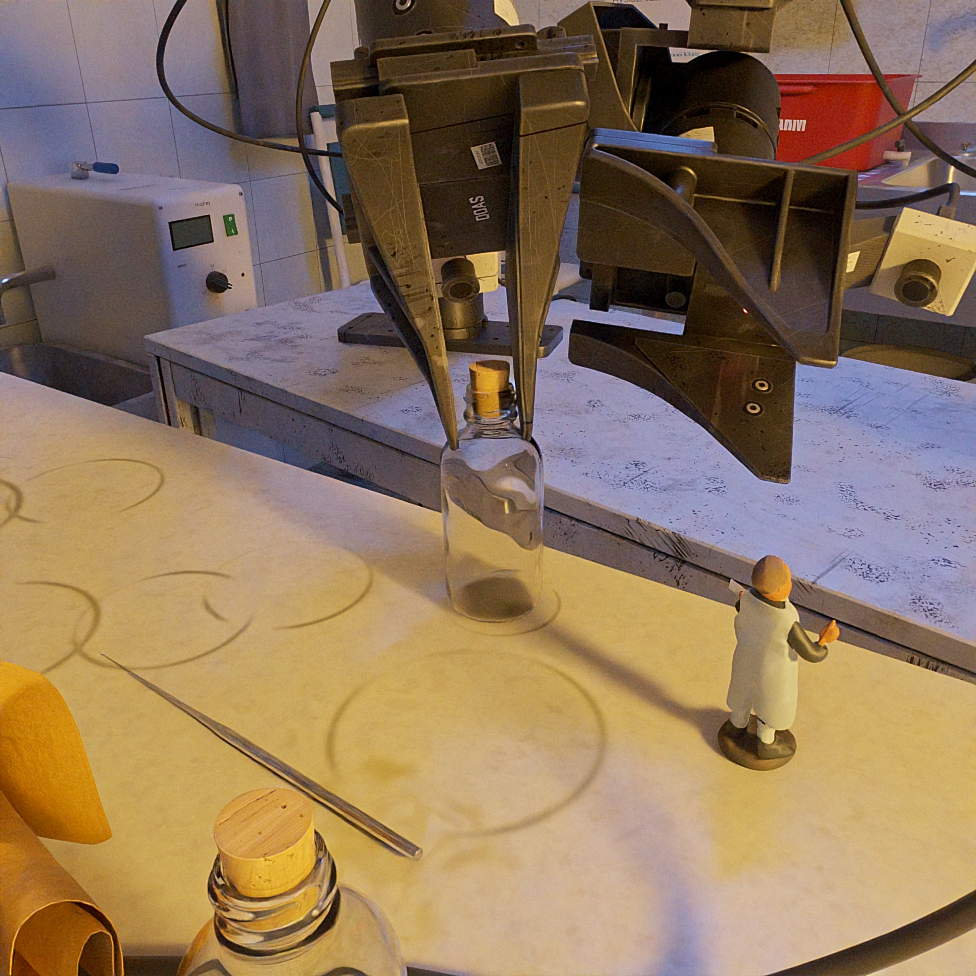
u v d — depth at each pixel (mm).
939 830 273
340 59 2430
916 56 2072
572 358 437
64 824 262
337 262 2379
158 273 1589
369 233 334
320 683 340
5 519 462
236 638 367
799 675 340
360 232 333
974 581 471
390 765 301
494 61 274
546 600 387
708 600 385
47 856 212
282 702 331
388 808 285
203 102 2132
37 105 1833
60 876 204
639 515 541
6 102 1785
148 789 294
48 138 1866
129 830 278
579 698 330
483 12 309
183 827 279
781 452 376
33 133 1840
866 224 391
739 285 332
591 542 573
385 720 321
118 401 1762
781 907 250
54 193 1681
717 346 418
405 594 394
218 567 416
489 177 322
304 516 459
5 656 359
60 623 378
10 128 1803
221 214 1645
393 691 335
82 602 392
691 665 346
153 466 516
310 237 2494
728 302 406
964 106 2054
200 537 442
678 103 434
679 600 386
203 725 320
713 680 338
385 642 363
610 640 361
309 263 2514
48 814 259
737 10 396
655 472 594
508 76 274
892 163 1974
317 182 705
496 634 366
